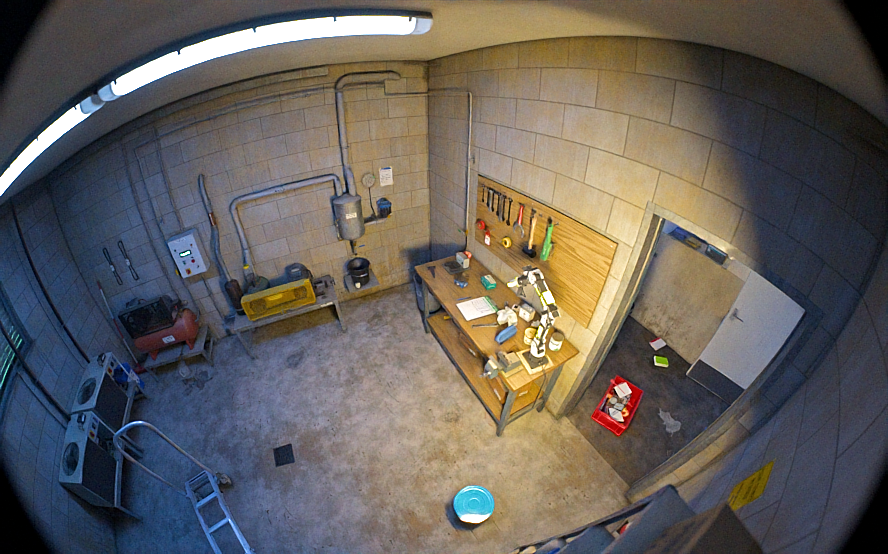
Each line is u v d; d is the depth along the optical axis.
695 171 0.919
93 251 1.623
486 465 2.039
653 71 0.902
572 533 0.833
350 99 2.534
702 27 0.485
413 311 3.635
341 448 2.125
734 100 0.624
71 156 1.026
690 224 1.018
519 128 1.861
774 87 0.429
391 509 1.718
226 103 1.934
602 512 1.570
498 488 1.865
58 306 1.090
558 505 1.691
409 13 0.943
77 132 0.665
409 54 2.184
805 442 0.288
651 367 2.734
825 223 0.400
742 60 0.501
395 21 0.936
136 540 0.727
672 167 1.019
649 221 1.222
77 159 1.086
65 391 0.910
